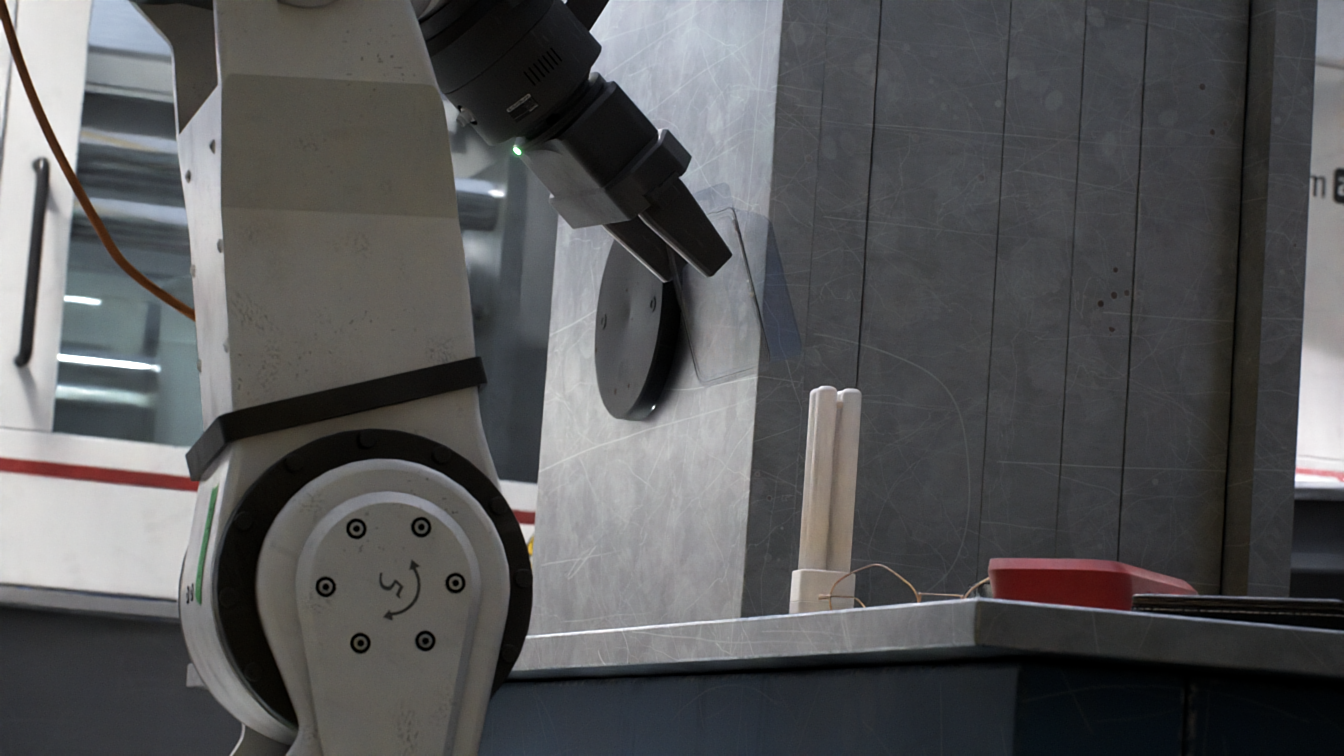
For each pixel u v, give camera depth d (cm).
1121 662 148.1
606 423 271.8
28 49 611.7
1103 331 254.3
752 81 248.5
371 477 153.8
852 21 250.2
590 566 271.7
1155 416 255.0
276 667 154.3
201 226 163.2
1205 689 150.8
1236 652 147.0
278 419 156.6
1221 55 259.6
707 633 173.6
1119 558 253.0
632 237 211.8
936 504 248.7
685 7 264.5
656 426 260.3
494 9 201.2
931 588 248.0
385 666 152.2
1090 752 148.7
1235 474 255.3
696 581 248.2
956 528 249.1
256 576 153.7
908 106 251.0
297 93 156.3
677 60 265.0
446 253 159.6
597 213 207.2
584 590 272.5
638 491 262.6
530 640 201.7
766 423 240.9
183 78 169.4
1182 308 256.6
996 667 150.6
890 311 249.0
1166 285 256.3
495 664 154.6
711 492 247.3
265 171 157.1
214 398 161.9
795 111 243.7
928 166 251.0
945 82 252.1
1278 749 151.7
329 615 151.8
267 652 154.3
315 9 156.6
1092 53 256.2
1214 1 259.9
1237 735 151.1
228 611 154.0
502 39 201.5
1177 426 255.5
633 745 194.9
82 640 613.0
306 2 155.9
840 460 214.1
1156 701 150.0
